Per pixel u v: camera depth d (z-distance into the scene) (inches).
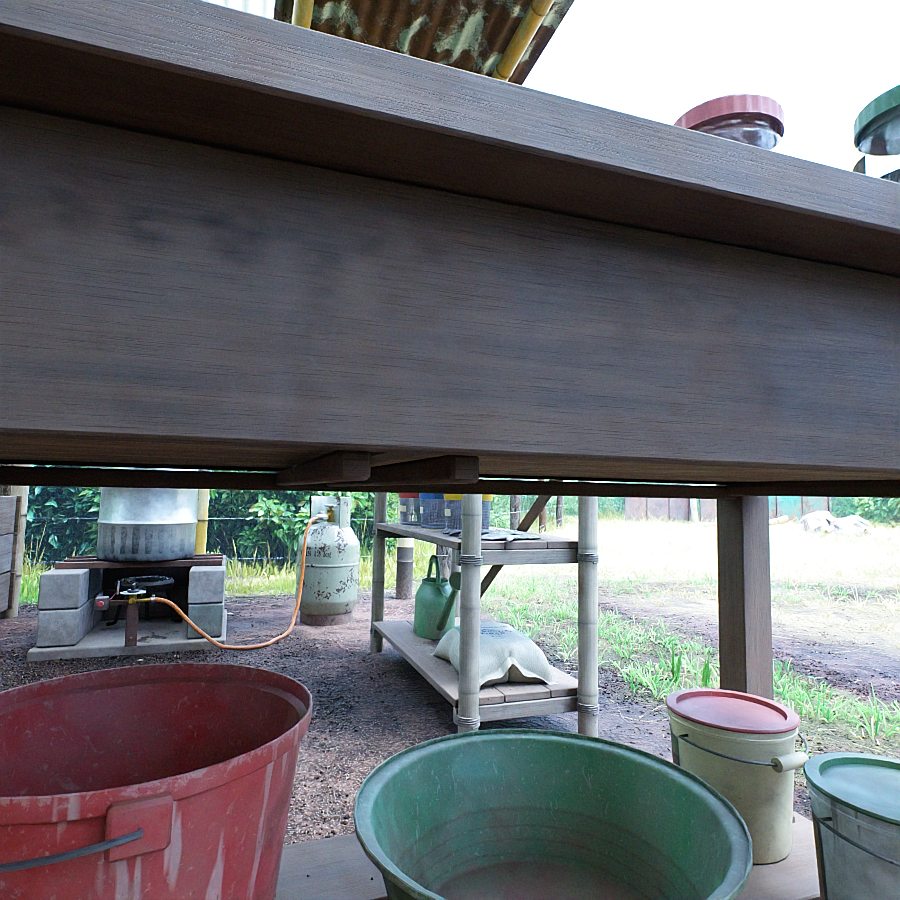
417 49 111.68
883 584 184.88
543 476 34.00
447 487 31.50
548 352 12.44
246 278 10.57
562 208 12.74
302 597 112.97
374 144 10.54
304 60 9.41
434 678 66.11
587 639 62.57
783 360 14.53
